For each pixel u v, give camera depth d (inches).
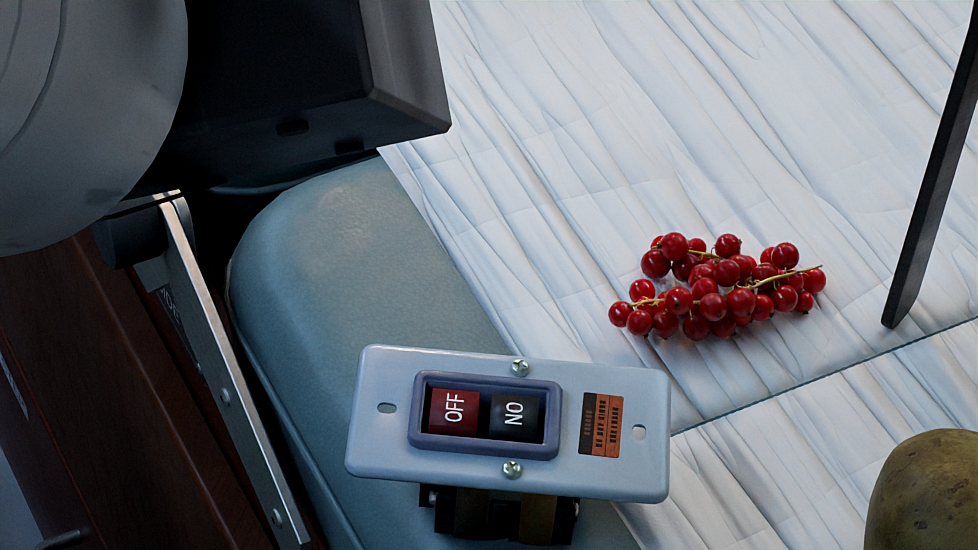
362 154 36.37
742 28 37.28
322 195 34.34
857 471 31.28
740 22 37.38
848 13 37.66
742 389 32.12
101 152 14.67
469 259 33.43
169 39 15.20
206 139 16.53
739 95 36.13
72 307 50.36
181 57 15.46
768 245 34.01
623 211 34.29
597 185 34.61
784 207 34.56
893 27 37.46
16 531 67.56
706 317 31.94
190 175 18.25
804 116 35.92
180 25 15.44
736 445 31.44
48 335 54.43
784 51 36.91
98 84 14.21
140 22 14.64
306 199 34.29
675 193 34.61
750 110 35.92
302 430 32.52
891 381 32.39
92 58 14.06
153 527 49.82
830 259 33.90
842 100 36.22
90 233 48.29
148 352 46.22
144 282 37.67
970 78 29.24
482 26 36.88
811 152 35.39
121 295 47.19
